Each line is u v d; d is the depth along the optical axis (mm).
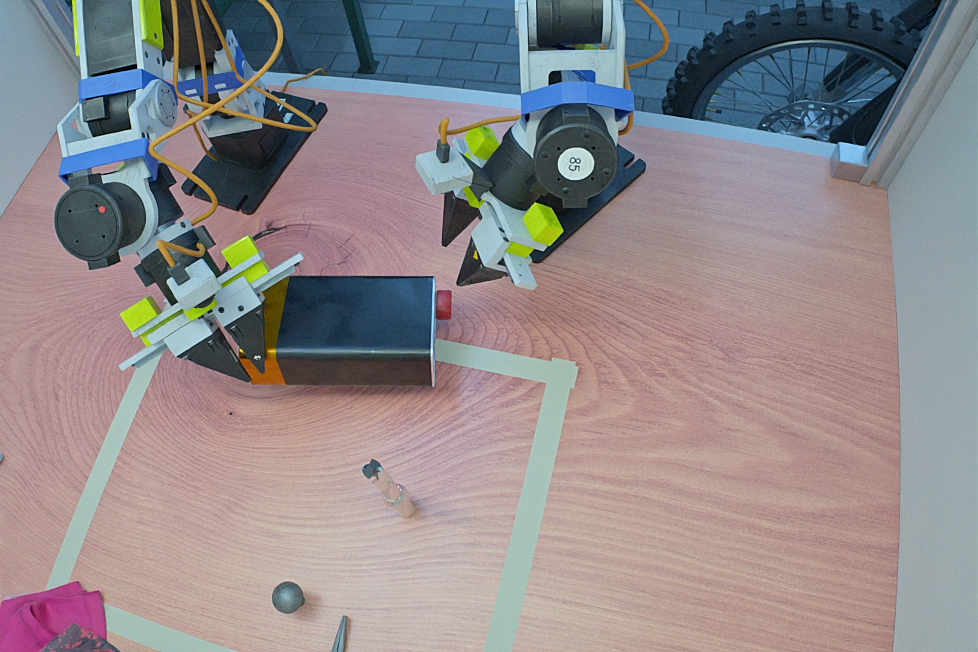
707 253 815
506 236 582
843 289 780
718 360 749
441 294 712
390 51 2348
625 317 781
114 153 515
